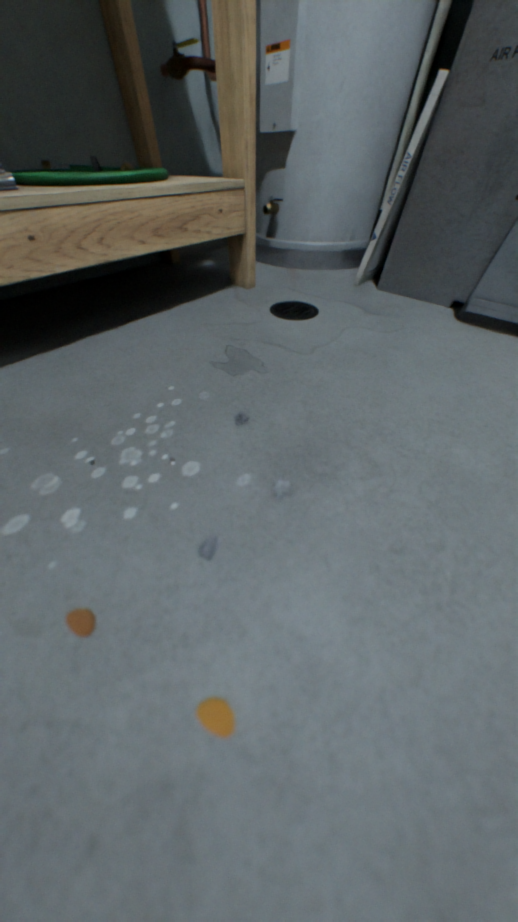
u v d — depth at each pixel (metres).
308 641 0.222
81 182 0.483
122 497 0.316
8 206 0.380
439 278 0.683
